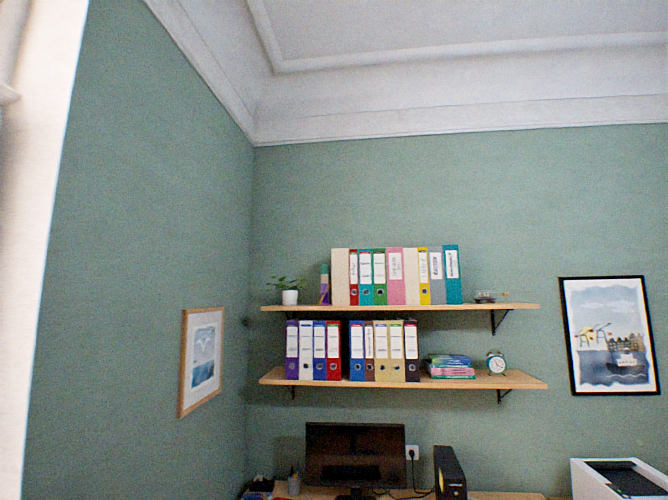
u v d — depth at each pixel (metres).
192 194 1.335
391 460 1.489
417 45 1.731
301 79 1.984
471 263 1.816
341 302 1.590
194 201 1.350
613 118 1.832
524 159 1.874
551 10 1.491
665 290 1.656
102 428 0.830
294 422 1.796
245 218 1.937
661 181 1.750
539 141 1.880
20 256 0.702
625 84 1.844
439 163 1.937
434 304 1.530
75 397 0.755
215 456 1.452
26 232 0.711
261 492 1.617
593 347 1.647
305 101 2.086
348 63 1.834
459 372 1.525
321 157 2.044
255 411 1.834
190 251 1.308
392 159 1.980
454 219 1.869
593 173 1.808
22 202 0.727
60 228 0.733
